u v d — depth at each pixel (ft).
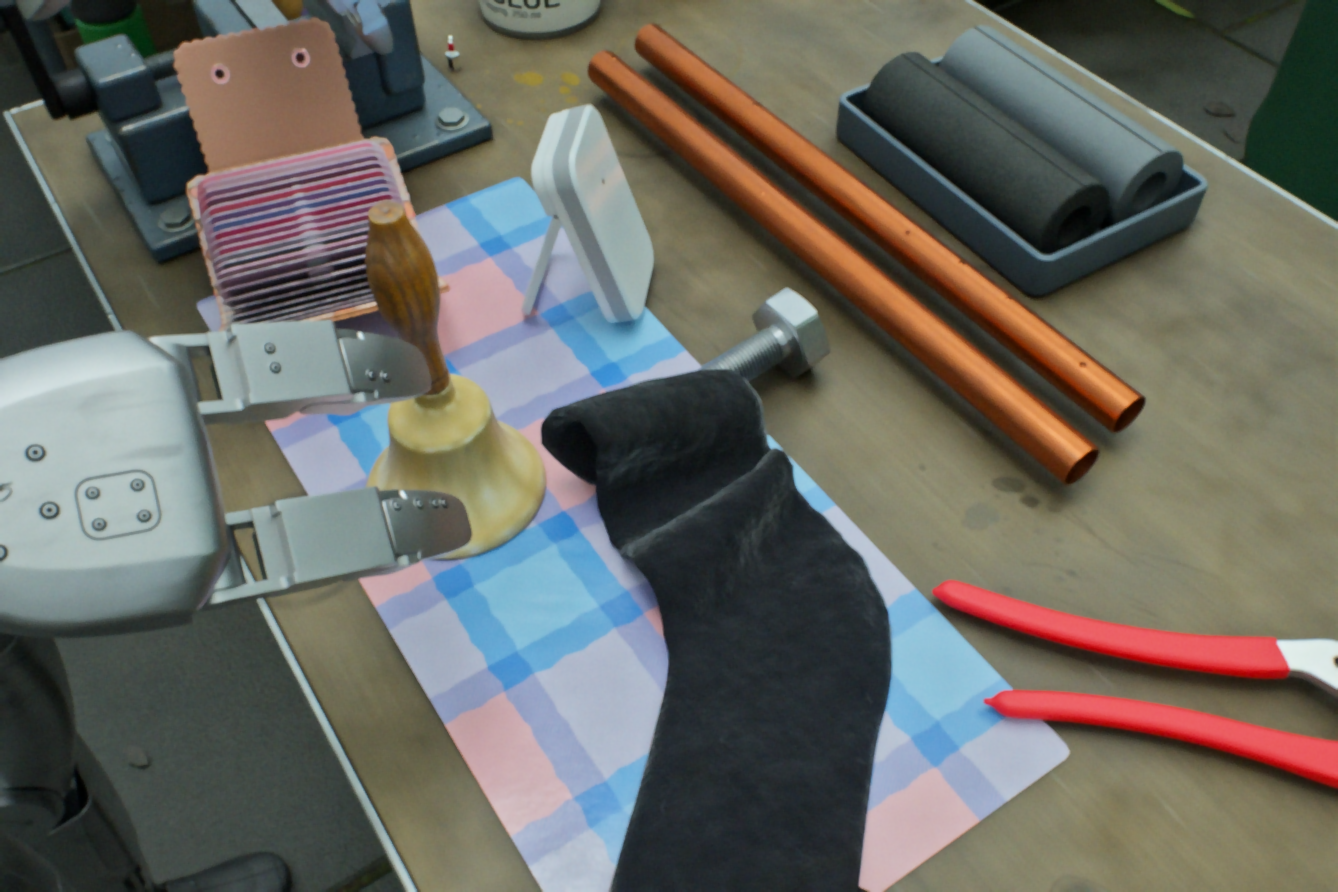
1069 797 1.472
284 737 4.416
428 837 1.447
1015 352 1.907
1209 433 1.859
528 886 1.407
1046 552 1.714
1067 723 1.537
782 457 1.690
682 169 2.318
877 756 1.505
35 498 1.050
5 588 1.028
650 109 2.300
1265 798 1.468
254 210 1.887
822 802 1.443
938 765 1.497
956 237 2.175
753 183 2.131
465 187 2.287
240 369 1.205
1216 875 1.407
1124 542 1.724
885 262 2.132
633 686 1.574
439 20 2.690
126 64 2.057
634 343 1.997
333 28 2.241
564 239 2.176
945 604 1.658
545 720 1.543
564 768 1.499
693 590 1.602
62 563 1.046
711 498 1.665
